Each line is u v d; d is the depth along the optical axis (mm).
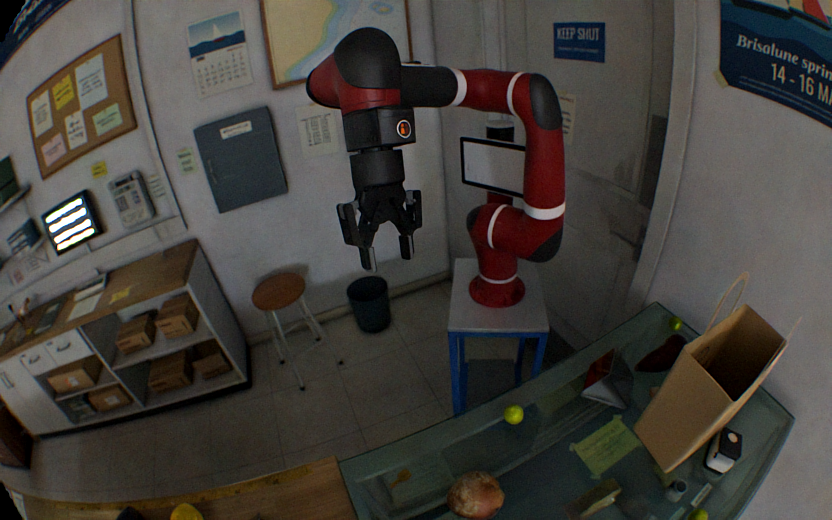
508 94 659
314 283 2197
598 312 1406
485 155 972
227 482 1340
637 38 794
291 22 1353
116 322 1553
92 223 1234
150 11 970
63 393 1219
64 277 1284
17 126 721
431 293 2550
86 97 983
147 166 1371
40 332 1002
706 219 729
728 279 701
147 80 1159
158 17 1014
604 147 1110
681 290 867
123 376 1442
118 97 1100
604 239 1259
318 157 1812
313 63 1518
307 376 1960
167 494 1202
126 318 1635
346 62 391
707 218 725
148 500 493
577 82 1103
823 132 332
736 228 646
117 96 1094
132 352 1458
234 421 1669
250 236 1850
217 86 1366
